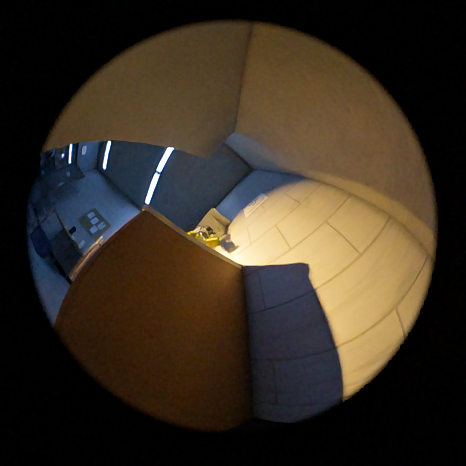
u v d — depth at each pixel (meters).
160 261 0.260
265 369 0.113
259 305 0.334
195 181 2.357
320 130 0.167
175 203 2.671
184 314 0.201
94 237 0.985
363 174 0.124
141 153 1.690
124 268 0.158
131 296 0.133
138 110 0.063
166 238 0.331
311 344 0.107
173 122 0.183
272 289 0.343
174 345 0.117
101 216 1.313
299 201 0.493
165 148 1.705
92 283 0.064
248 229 0.770
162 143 0.227
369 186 0.121
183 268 0.308
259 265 0.480
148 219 0.309
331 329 0.099
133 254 0.201
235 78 0.120
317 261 0.266
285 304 0.263
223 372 0.102
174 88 0.071
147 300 0.159
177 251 0.335
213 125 0.398
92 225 1.006
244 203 1.173
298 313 0.208
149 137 0.158
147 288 0.179
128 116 0.056
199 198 2.629
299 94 0.096
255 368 0.130
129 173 1.930
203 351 0.141
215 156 2.028
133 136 0.109
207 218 1.109
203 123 0.315
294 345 0.137
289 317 0.220
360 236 0.162
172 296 0.217
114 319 0.064
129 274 0.162
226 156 2.038
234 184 2.444
